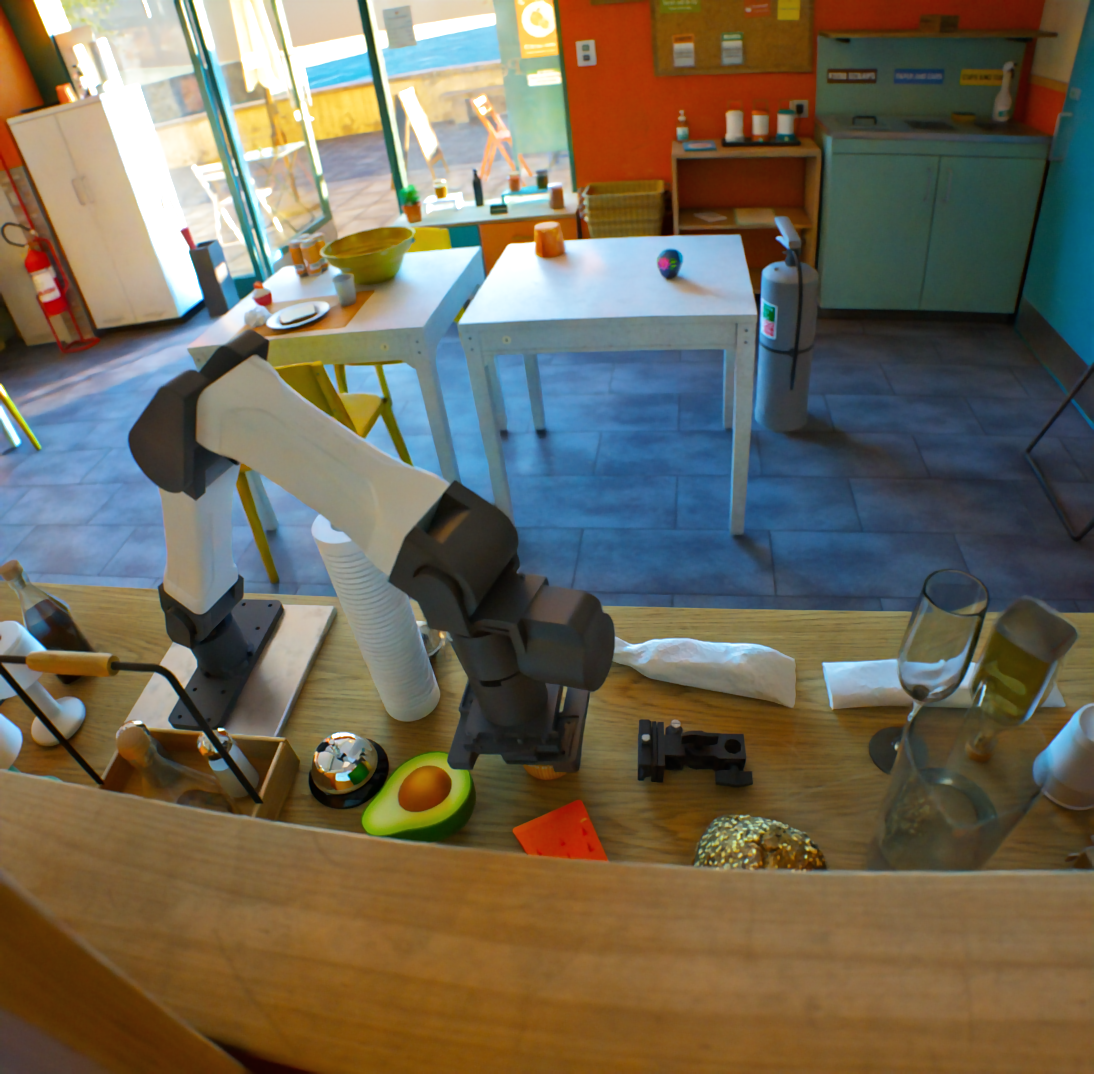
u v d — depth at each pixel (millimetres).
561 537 2389
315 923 351
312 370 1833
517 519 2488
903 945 310
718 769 669
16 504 3015
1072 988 281
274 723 759
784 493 2442
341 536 608
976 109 3036
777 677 734
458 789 636
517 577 538
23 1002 189
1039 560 2054
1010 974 290
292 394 508
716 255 2186
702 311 1854
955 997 287
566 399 3093
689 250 2243
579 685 508
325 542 605
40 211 4056
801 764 668
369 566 626
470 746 589
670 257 2003
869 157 2896
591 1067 287
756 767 672
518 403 3111
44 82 3886
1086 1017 271
